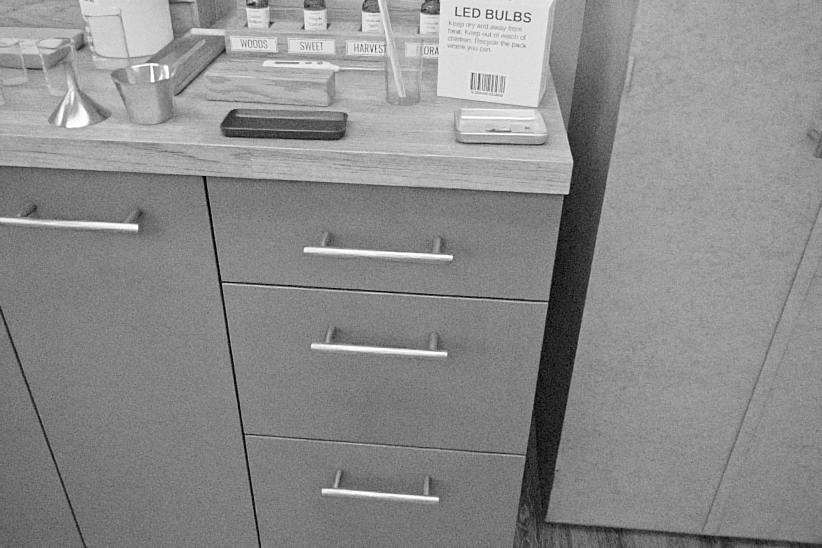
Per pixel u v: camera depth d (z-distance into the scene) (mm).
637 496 1375
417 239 841
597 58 1164
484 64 872
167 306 927
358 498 1095
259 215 843
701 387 1220
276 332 935
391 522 1118
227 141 783
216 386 995
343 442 1034
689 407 1246
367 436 1022
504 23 841
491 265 852
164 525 1171
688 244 1077
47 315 953
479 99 897
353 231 843
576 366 1220
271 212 839
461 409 979
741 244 1069
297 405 1001
